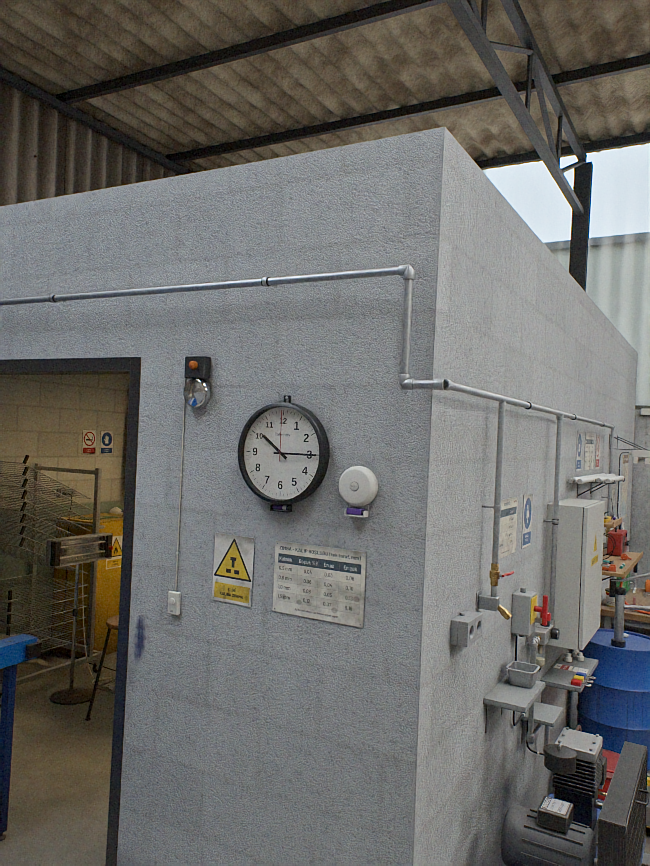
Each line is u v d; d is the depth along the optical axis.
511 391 2.586
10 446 5.515
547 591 3.178
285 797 2.088
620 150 6.247
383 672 1.944
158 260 2.369
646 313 6.091
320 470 2.012
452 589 2.096
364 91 5.493
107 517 5.992
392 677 1.930
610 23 4.533
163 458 2.342
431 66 5.145
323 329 2.056
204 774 2.233
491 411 2.376
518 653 2.823
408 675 1.908
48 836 3.279
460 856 2.248
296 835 2.067
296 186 2.110
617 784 2.306
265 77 5.441
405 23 4.671
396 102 5.653
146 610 2.364
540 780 3.254
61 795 3.636
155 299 2.372
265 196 2.164
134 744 2.376
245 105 5.880
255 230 2.180
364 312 1.993
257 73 5.381
